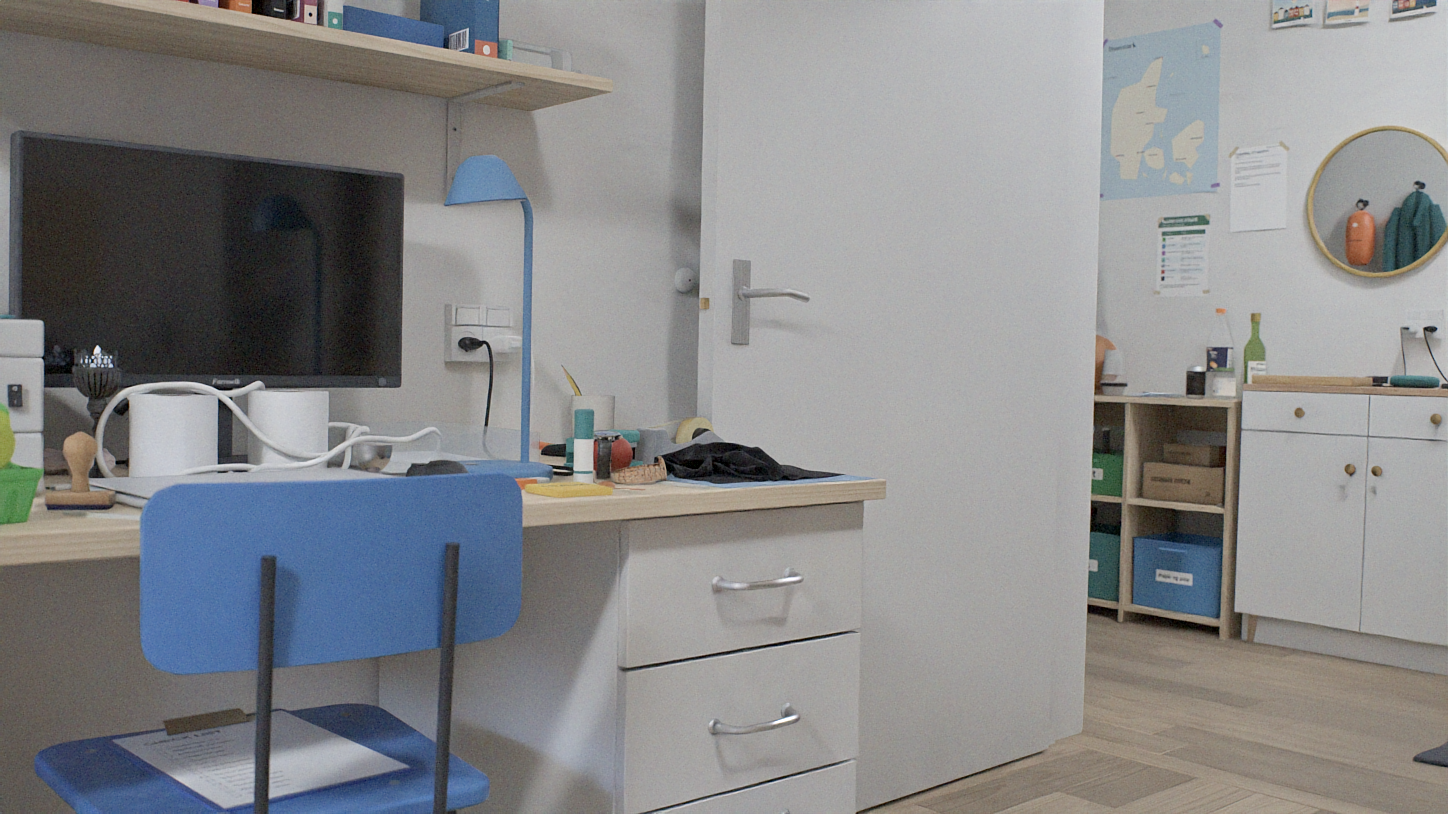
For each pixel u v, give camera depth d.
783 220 2.433
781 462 2.455
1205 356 4.837
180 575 1.155
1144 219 5.022
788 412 2.462
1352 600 4.094
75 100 1.799
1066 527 3.190
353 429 1.798
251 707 1.997
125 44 1.809
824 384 2.526
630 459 1.839
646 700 1.640
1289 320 4.595
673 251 2.495
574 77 2.047
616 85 2.394
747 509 1.697
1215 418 4.776
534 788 1.771
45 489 1.492
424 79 2.022
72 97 1.796
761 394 2.413
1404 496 3.973
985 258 2.857
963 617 2.855
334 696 2.085
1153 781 2.890
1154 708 3.517
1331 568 4.144
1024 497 2.992
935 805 2.714
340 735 1.552
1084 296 3.200
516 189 1.686
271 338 1.847
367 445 1.636
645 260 2.453
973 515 2.864
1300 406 4.218
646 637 1.636
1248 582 4.355
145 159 1.722
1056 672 3.168
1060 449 3.140
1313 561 4.188
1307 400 4.201
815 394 2.510
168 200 1.744
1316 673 3.948
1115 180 5.114
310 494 1.204
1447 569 3.878
